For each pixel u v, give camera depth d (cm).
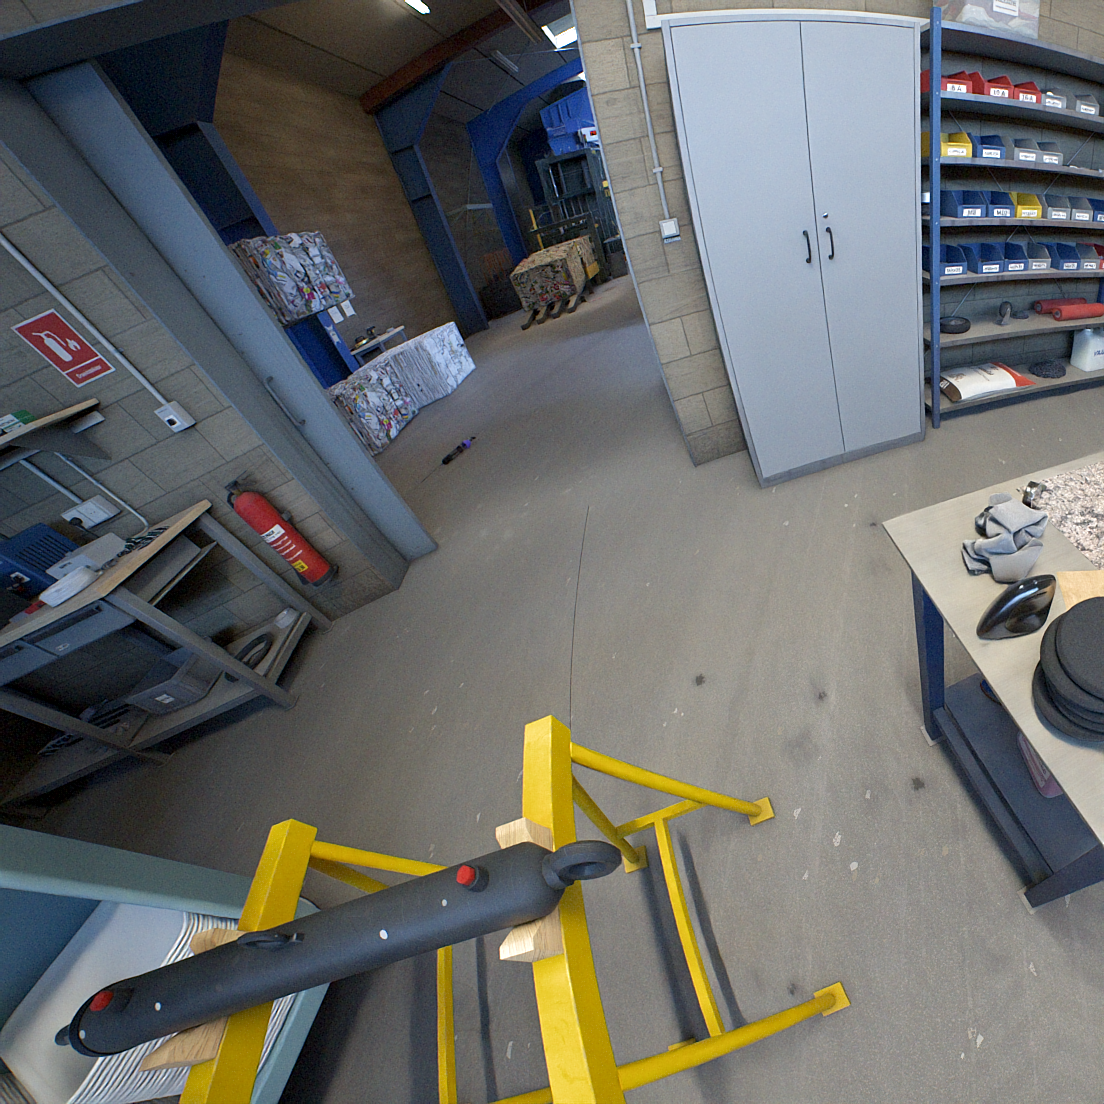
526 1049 57.2
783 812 112.1
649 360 357.2
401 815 88.1
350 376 278.0
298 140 195.1
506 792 102.9
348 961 23.1
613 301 598.3
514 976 68.4
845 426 213.0
